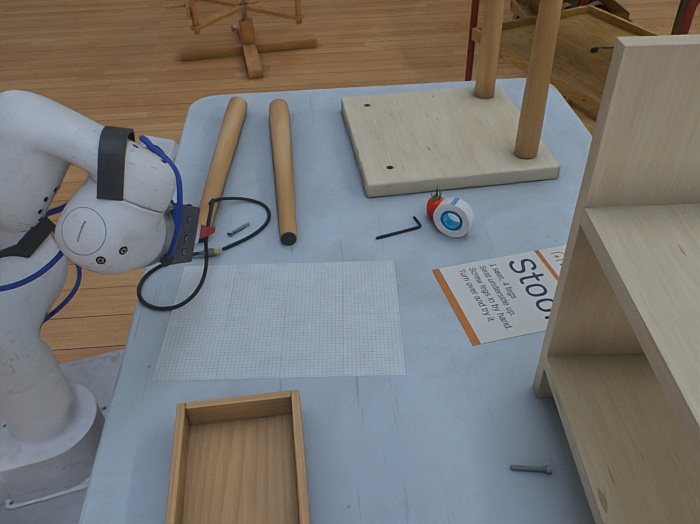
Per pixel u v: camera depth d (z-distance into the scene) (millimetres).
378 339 795
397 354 775
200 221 956
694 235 520
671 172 534
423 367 759
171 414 716
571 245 590
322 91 1344
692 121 505
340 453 672
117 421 711
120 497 640
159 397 735
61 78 3253
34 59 3455
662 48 467
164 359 779
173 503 595
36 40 3672
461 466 656
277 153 1095
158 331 816
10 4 4184
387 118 1186
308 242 950
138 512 627
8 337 680
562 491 632
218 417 695
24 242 732
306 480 611
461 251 924
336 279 884
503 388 732
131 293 1985
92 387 949
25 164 546
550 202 1013
